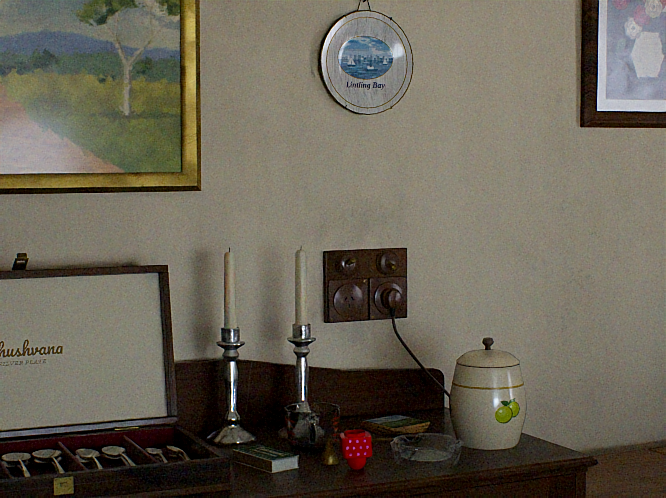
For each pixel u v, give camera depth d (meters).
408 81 2.514
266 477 2.008
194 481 1.907
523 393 2.205
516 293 2.670
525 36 2.643
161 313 2.207
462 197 2.601
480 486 2.055
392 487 1.970
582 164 2.723
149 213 2.321
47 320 2.132
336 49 2.451
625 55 2.743
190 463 1.903
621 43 2.736
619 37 2.733
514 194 2.654
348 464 2.049
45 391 2.117
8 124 2.197
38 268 2.241
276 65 2.411
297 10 2.423
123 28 2.271
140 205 2.313
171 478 1.893
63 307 2.145
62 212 2.254
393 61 2.507
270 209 2.422
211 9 2.350
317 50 2.445
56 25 2.220
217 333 2.391
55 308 2.139
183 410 2.324
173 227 2.342
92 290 2.167
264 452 2.091
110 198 2.289
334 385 2.452
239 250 2.400
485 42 2.603
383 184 2.522
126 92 2.281
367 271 2.505
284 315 2.447
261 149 2.407
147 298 2.203
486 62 2.607
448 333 2.605
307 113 2.443
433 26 2.550
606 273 2.766
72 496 1.836
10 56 2.190
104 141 2.271
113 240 2.296
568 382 2.739
